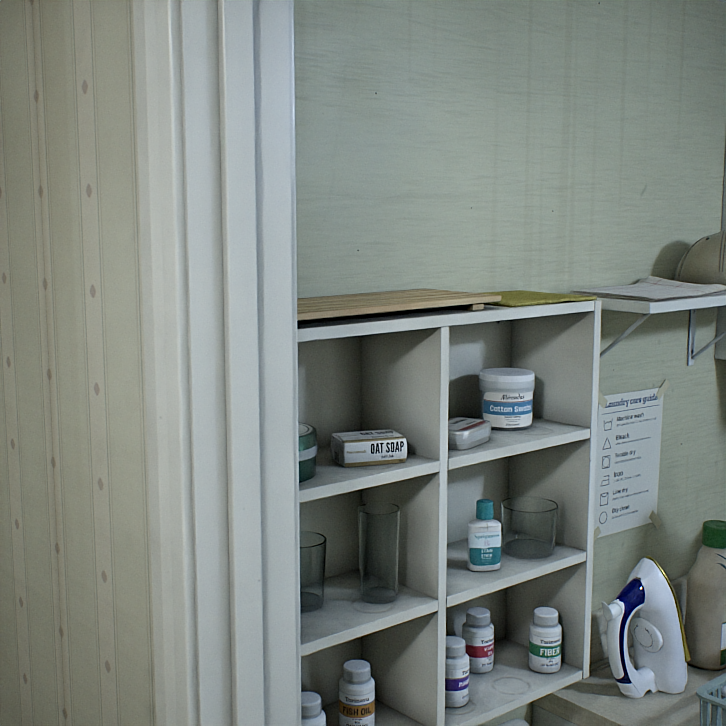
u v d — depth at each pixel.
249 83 1.013
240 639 1.082
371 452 1.448
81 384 1.219
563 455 1.737
